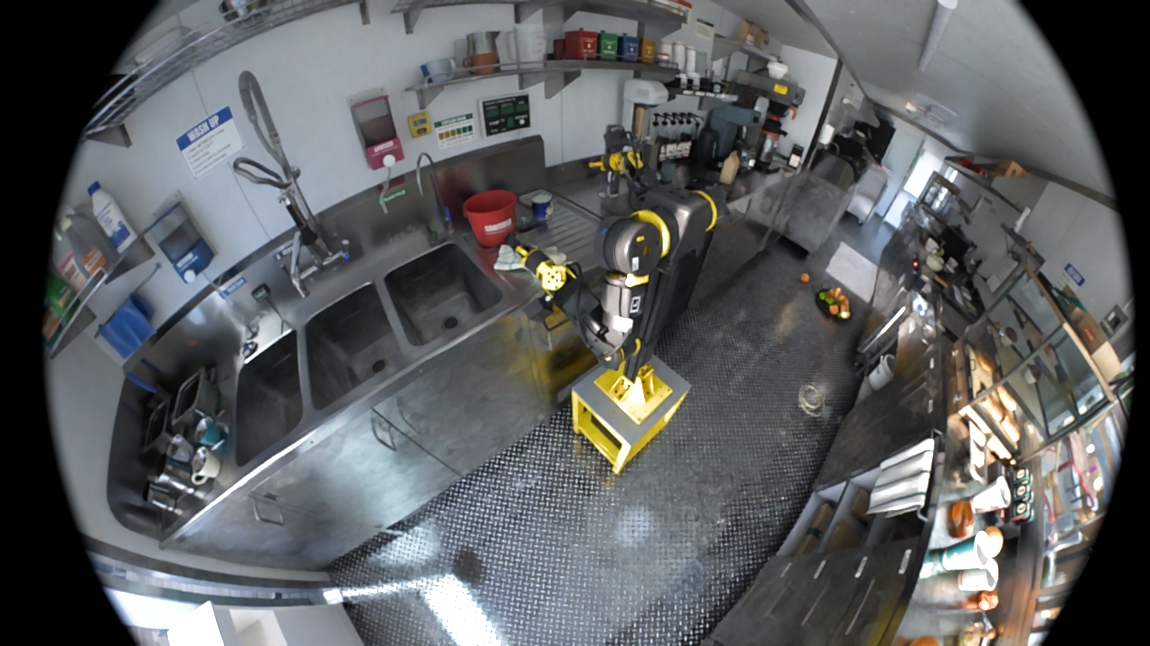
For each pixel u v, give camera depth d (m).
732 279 2.329
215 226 0.442
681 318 2.020
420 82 0.663
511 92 0.882
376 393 0.606
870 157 2.855
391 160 0.682
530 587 1.007
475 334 0.735
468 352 0.775
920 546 0.353
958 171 1.721
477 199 0.951
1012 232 0.614
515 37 0.730
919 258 1.261
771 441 1.447
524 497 1.269
